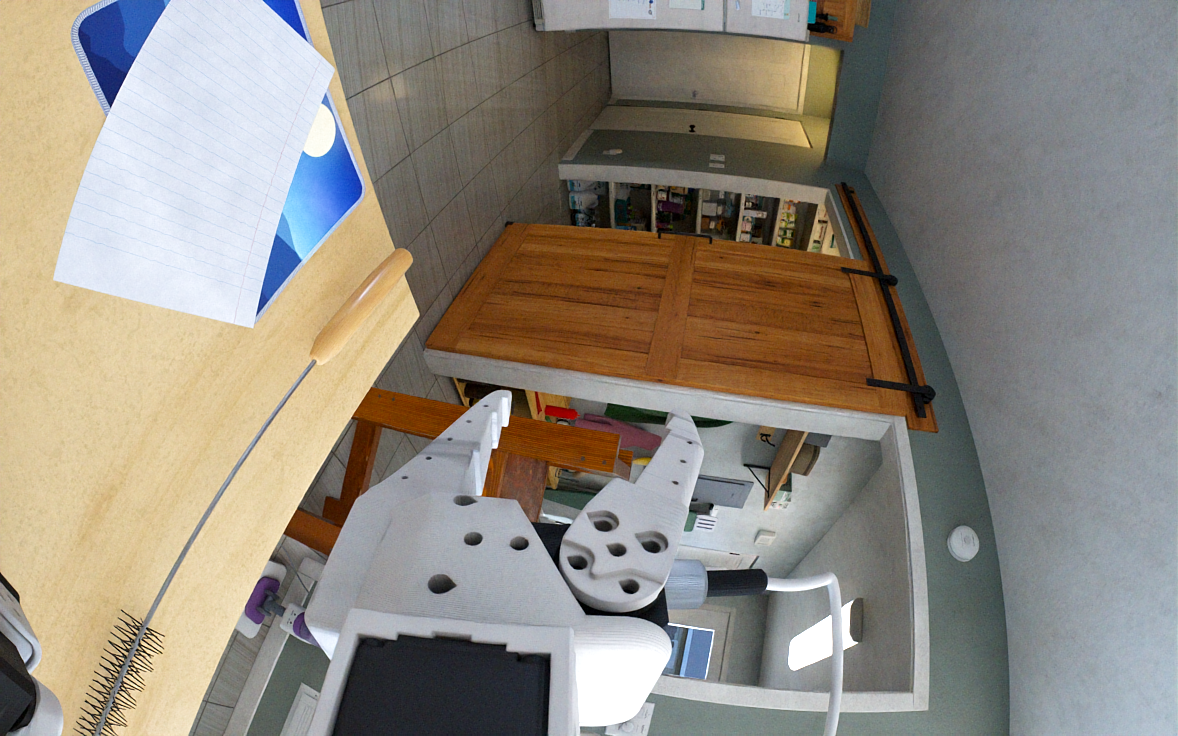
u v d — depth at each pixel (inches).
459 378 91.01
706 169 127.17
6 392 4.19
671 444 5.17
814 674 100.53
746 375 70.25
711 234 160.60
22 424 4.54
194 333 8.90
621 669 2.64
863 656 77.54
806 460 87.96
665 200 141.04
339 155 12.67
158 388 7.98
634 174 131.40
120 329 6.84
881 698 37.28
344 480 59.21
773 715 38.98
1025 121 44.70
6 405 4.18
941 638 40.64
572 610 2.61
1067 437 36.88
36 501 4.73
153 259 7.42
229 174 8.94
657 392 72.34
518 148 106.26
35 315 4.76
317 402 13.70
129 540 7.00
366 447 60.06
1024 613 36.40
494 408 5.49
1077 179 35.19
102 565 6.16
